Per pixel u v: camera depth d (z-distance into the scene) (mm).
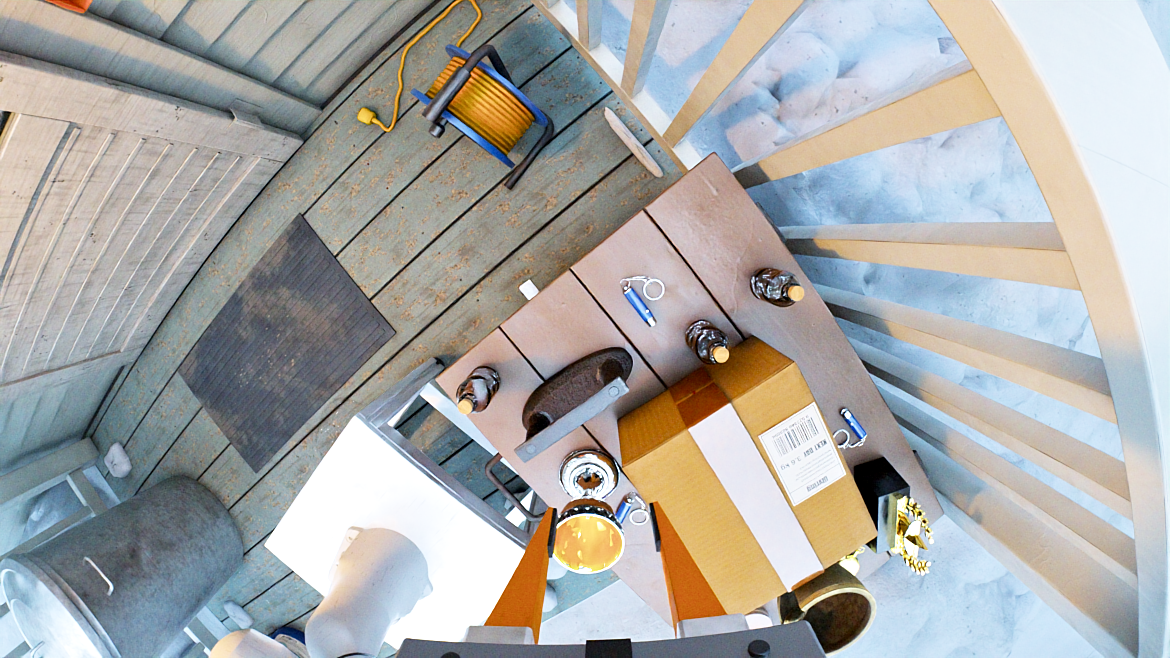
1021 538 444
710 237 548
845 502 451
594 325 571
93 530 849
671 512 463
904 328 487
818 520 456
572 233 1069
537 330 576
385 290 1113
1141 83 119
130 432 1245
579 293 567
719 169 536
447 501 727
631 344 575
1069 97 125
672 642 115
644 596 623
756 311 557
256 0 648
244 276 1133
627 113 1023
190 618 986
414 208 1081
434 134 786
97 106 497
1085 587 321
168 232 903
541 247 1077
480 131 810
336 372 1148
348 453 727
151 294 1025
